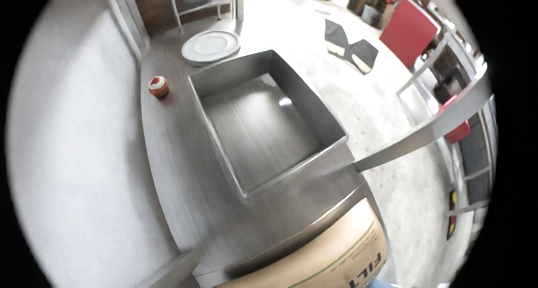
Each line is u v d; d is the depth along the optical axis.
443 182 0.564
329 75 0.844
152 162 0.382
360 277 0.175
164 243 0.319
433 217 0.460
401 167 0.626
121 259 0.148
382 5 1.259
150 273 0.192
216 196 0.360
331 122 0.323
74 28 0.109
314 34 1.050
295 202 0.360
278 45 0.932
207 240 0.316
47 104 0.077
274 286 0.199
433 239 0.375
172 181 0.367
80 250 0.073
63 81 0.118
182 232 0.318
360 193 0.368
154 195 0.410
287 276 0.209
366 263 0.186
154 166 0.378
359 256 0.195
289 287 0.189
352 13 1.618
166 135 0.415
